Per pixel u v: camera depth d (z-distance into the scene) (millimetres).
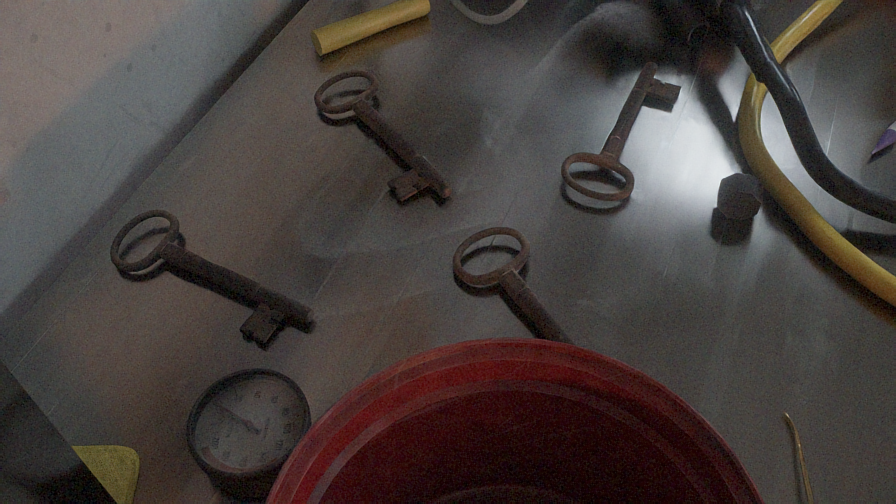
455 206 504
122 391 430
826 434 399
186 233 499
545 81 575
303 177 525
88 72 490
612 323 446
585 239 483
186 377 434
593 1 634
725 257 471
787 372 422
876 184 502
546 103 561
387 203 508
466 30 616
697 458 299
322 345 444
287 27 628
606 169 519
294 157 537
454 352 321
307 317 447
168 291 471
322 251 486
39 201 483
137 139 548
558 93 567
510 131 544
